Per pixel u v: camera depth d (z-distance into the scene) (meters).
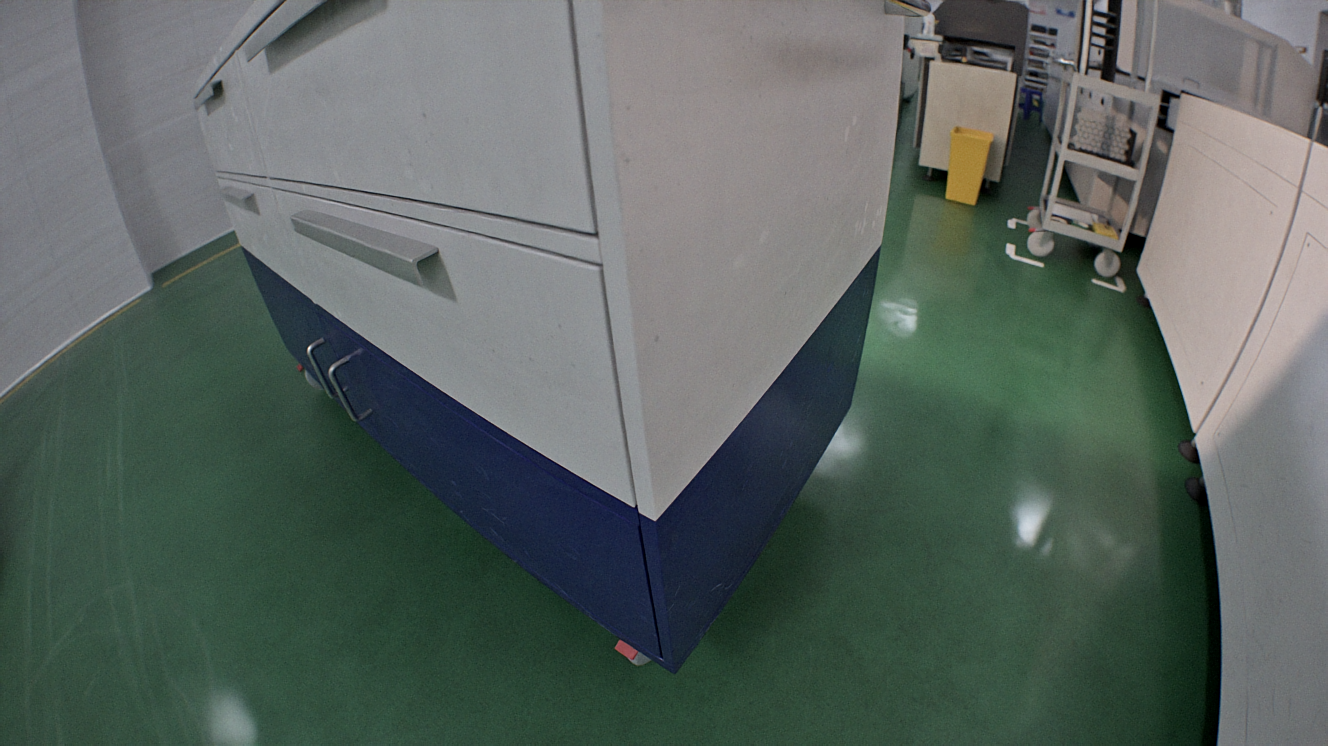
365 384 0.781
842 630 0.766
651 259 0.277
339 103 0.367
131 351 1.765
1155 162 1.759
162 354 1.703
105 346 1.856
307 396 1.392
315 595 0.831
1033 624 0.703
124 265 2.292
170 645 0.661
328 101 0.379
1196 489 0.817
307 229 0.507
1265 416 0.552
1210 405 0.809
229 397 1.405
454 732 0.638
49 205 1.641
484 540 0.964
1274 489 0.462
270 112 0.499
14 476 0.967
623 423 0.344
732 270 0.363
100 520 0.900
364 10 0.281
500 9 0.217
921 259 1.935
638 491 0.376
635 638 0.600
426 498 1.057
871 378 1.326
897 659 0.706
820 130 0.430
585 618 0.820
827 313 0.624
